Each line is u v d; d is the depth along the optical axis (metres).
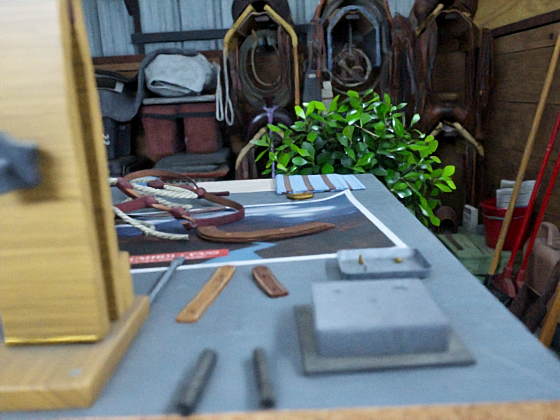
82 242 0.415
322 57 3.284
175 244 0.787
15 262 0.420
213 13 4.015
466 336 0.457
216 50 4.004
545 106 2.782
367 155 1.420
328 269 0.645
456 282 0.581
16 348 0.436
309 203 1.015
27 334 0.436
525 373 0.395
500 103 3.371
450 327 0.463
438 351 0.419
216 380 0.409
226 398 0.385
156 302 0.572
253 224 0.879
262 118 3.447
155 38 3.987
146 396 0.393
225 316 0.526
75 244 0.416
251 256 0.709
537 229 2.576
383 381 0.395
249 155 3.486
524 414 0.364
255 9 3.636
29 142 0.379
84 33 0.428
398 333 0.416
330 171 1.443
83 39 0.426
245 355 0.446
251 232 0.791
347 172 1.509
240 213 0.910
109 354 0.421
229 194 1.158
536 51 2.850
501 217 2.857
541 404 0.362
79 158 0.406
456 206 4.246
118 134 3.587
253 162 3.457
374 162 1.415
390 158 1.516
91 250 0.421
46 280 0.424
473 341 0.448
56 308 0.430
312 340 0.452
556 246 2.462
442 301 0.533
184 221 0.927
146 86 3.544
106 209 0.459
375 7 3.296
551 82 2.549
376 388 0.386
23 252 0.418
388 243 0.722
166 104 3.572
